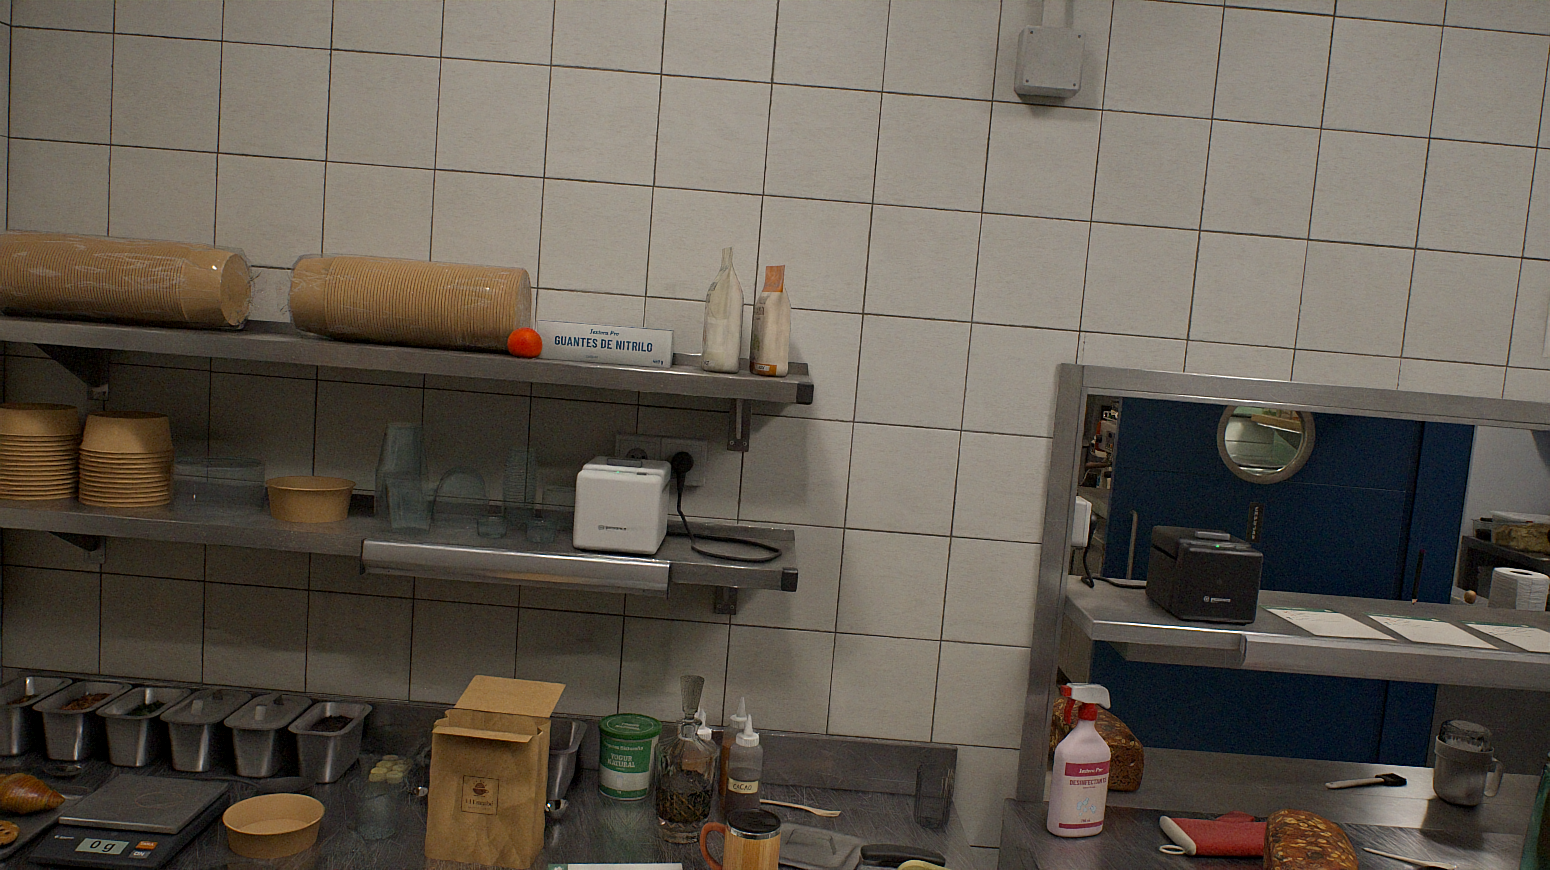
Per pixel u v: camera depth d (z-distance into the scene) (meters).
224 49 2.099
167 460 2.039
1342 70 2.091
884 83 2.098
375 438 2.170
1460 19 2.080
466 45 2.096
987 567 2.187
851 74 2.097
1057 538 2.168
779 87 2.100
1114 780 2.291
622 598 2.198
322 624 2.206
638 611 2.200
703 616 2.200
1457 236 2.119
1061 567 2.174
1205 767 2.476
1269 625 2.055
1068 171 2.112
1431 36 2.083
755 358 2.021
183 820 1.768
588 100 2.105
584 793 2.105
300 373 2.158
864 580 2.191
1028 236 2.124
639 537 1.921
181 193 2.126
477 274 1.988
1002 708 2.214
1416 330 2.137
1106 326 2.140
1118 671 4.041
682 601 2.197
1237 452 4.872
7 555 2.197
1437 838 2.188
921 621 2.198
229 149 2.118
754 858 1.744
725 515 2.180
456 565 1.895
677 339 2.147
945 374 2.151
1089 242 2.126
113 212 2.130
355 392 2.161
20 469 1.971
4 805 1.811
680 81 2.100
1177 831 2.070
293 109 2.110
